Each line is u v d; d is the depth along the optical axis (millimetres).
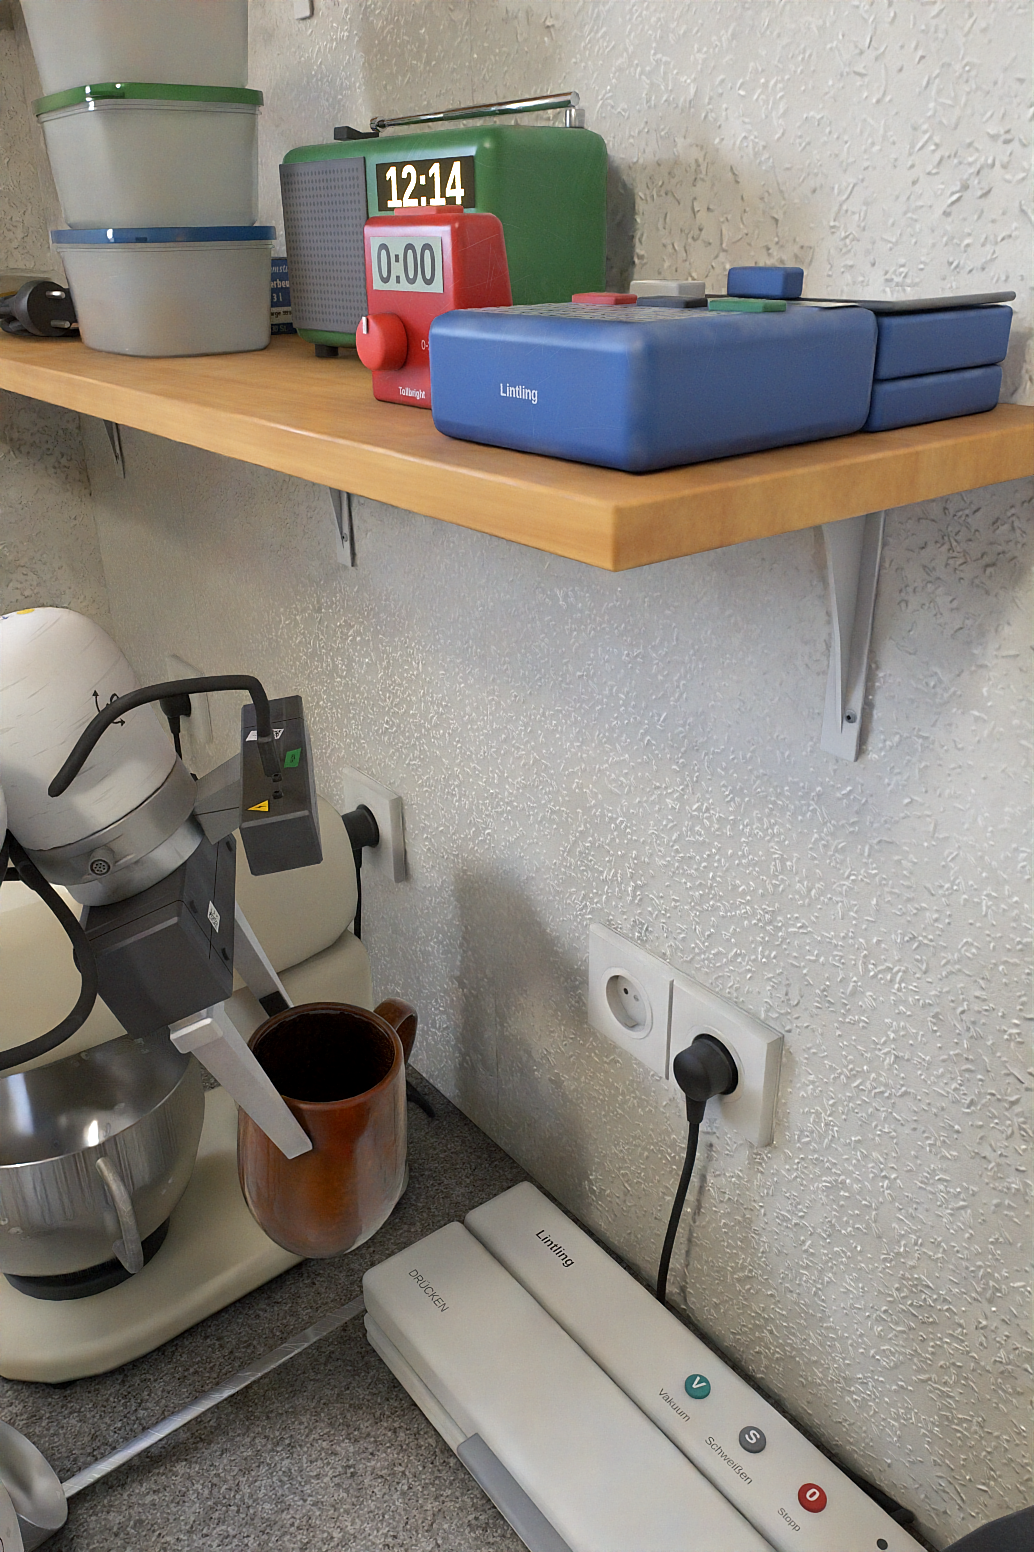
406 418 475
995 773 540
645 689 718
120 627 1487
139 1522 739
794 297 431
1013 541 503
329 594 1013
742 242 572
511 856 893
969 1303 642
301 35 821
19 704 461
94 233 696
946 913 583
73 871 501
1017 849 542
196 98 664
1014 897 550
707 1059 725
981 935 570
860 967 639
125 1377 833
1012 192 463
